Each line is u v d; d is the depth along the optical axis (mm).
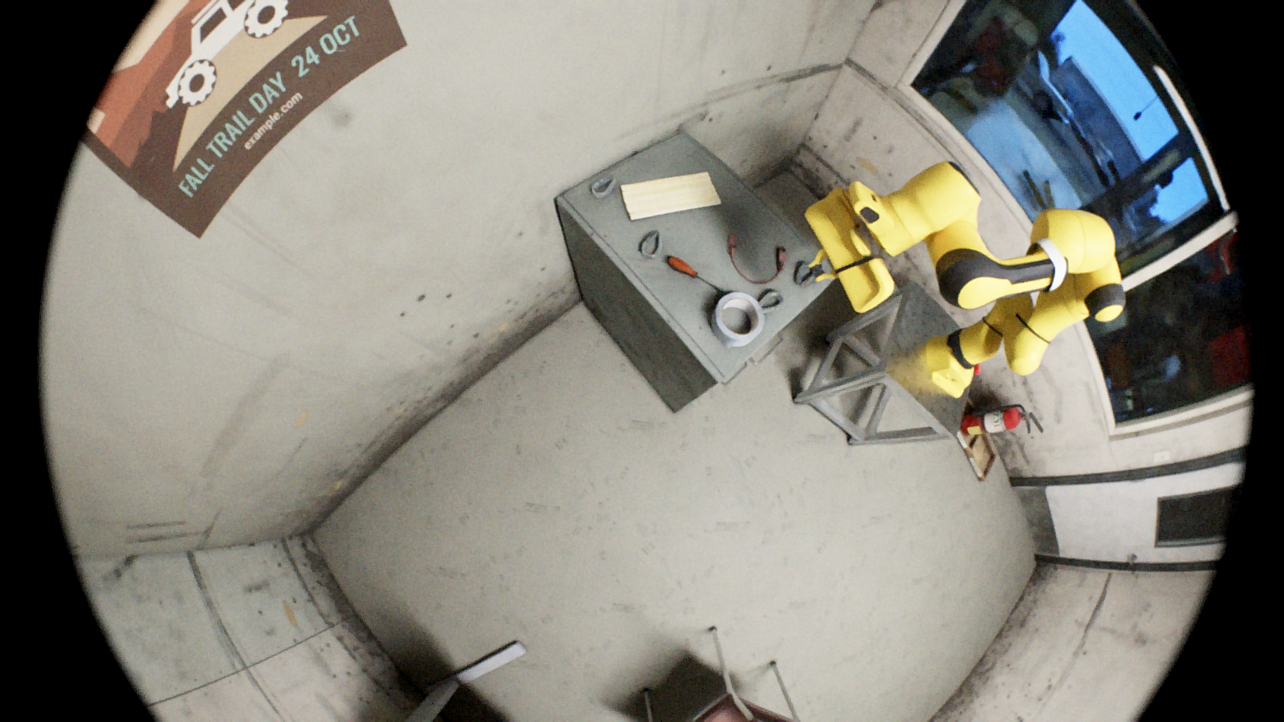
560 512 1311
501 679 1084
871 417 1354
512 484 1325
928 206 347
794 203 1738
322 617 854
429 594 1166
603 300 1154
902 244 410
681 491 1358
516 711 1036
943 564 1290
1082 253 226
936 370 838
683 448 1400
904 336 884
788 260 820
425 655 1072
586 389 1436
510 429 1378
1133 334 809
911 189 361
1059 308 387
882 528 1343
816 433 1441
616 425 1408
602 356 1472
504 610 1184
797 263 820
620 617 1213
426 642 1094
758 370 1495
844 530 1339
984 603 1207
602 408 1421
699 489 1363
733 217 841
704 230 825
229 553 567
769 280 797
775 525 1338
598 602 1225
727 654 1181
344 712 537
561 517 1306
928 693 1049
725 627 1217
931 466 1425
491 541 1259
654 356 1070
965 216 343
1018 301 534
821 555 1308
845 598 1255
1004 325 578
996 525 1343
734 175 879
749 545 1314
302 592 847
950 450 1450
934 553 1308
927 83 990
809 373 1505
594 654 1159
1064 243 239
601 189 841
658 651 1178
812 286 807
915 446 1447
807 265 805
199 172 143
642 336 1031
